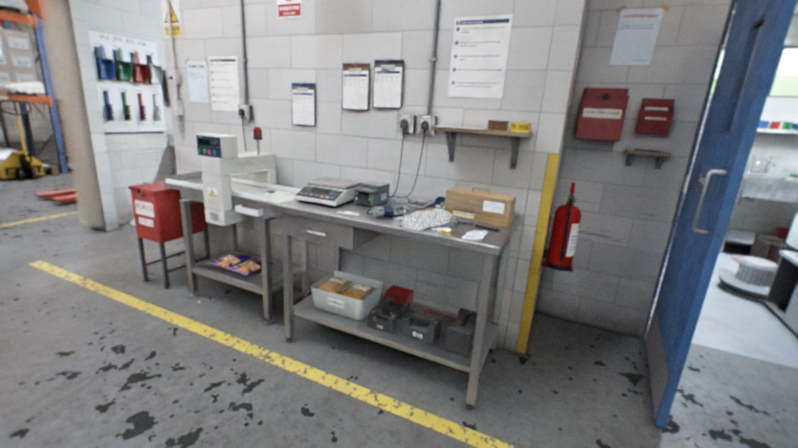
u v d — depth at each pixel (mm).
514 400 1901
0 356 2005
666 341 1902
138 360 2034
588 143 2394
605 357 2293
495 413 1810
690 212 1979
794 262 2778
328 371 2033
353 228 1859
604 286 2545
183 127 3074
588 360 2255
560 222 2199
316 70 2428
